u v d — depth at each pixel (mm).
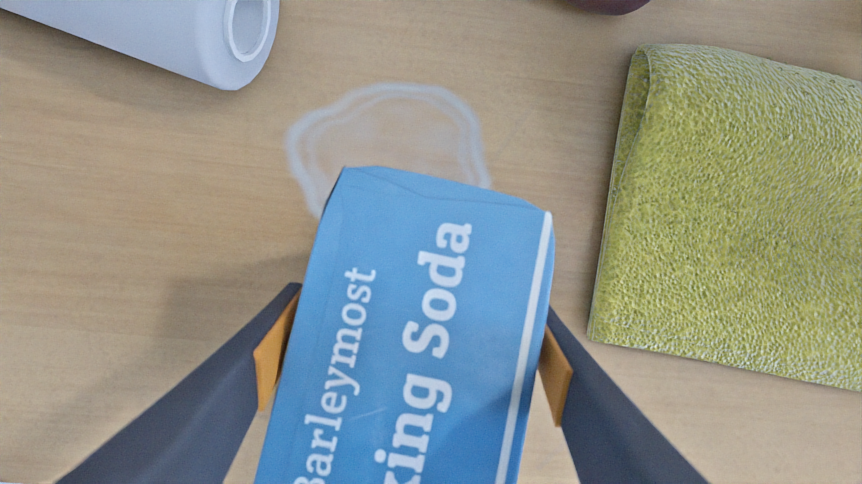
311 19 223
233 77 194
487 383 89
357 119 219
